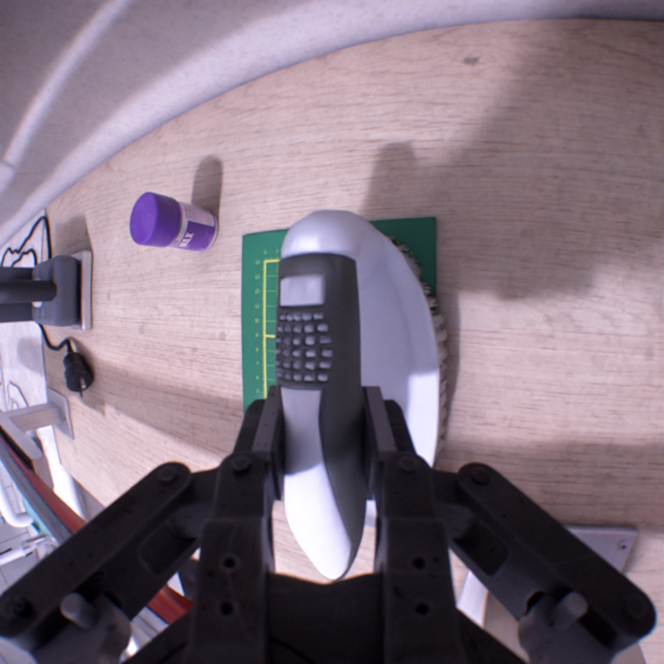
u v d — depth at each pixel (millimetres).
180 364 263
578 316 136
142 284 283
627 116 109
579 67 116
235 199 225
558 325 141
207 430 255
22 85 151
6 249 602
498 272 153
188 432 267
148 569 58
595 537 126
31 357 507
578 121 123
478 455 162
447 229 163
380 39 170
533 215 142
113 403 330
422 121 162
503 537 58
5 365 686
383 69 168
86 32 126
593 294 131
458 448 167
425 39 153
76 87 179
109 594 51
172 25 143
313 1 136
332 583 51
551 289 141
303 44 177
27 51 122
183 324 258
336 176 188
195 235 216
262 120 210
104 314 325
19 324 550
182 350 261
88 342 351
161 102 231
